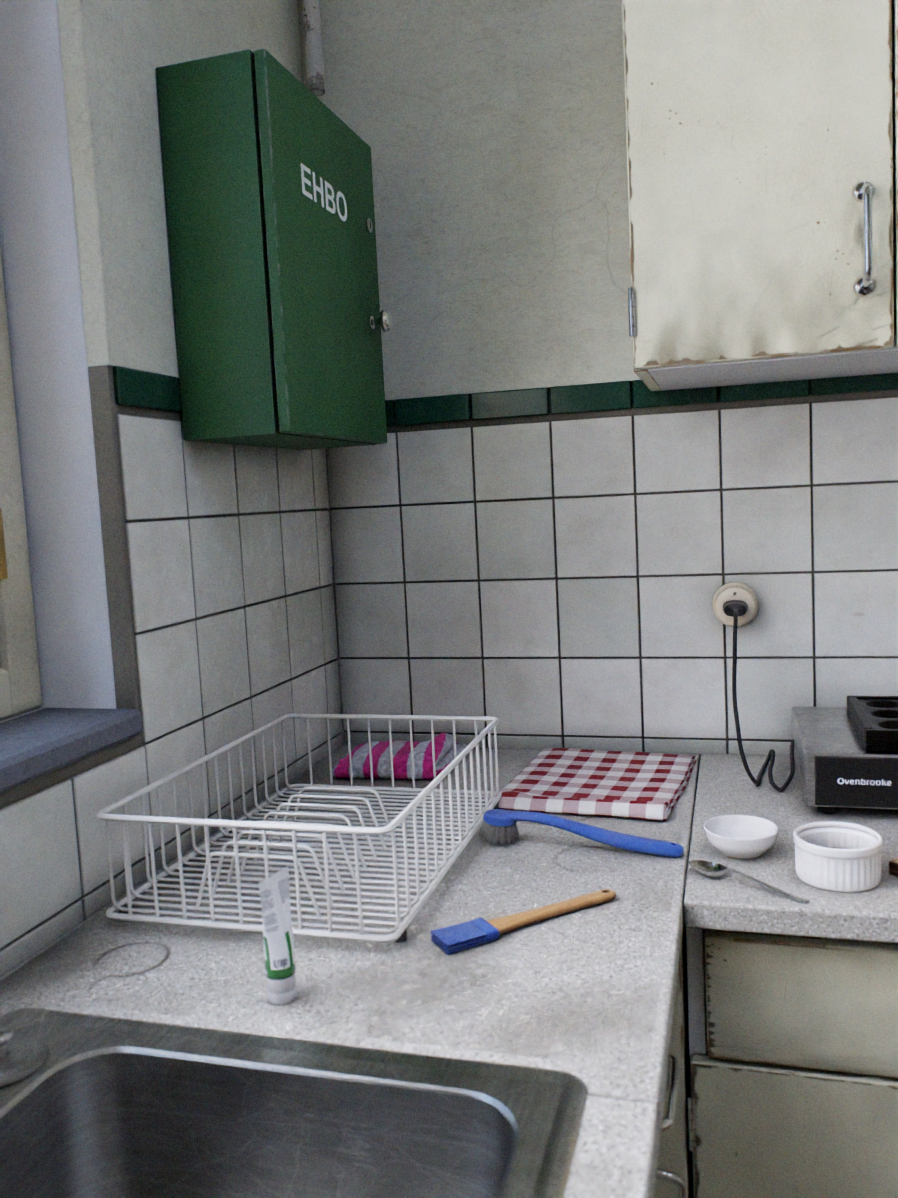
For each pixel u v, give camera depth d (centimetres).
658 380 136.3
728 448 149.5
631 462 153.7
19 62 109.0
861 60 112.2
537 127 152.4
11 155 110.6
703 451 150.6
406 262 160.5
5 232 111.9
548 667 161.0
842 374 140.5
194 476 126.6
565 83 150.5
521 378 157.2
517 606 161.4
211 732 129.3
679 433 151.3
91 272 109.3
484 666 164.0
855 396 144.1
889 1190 100.3
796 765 138.8
